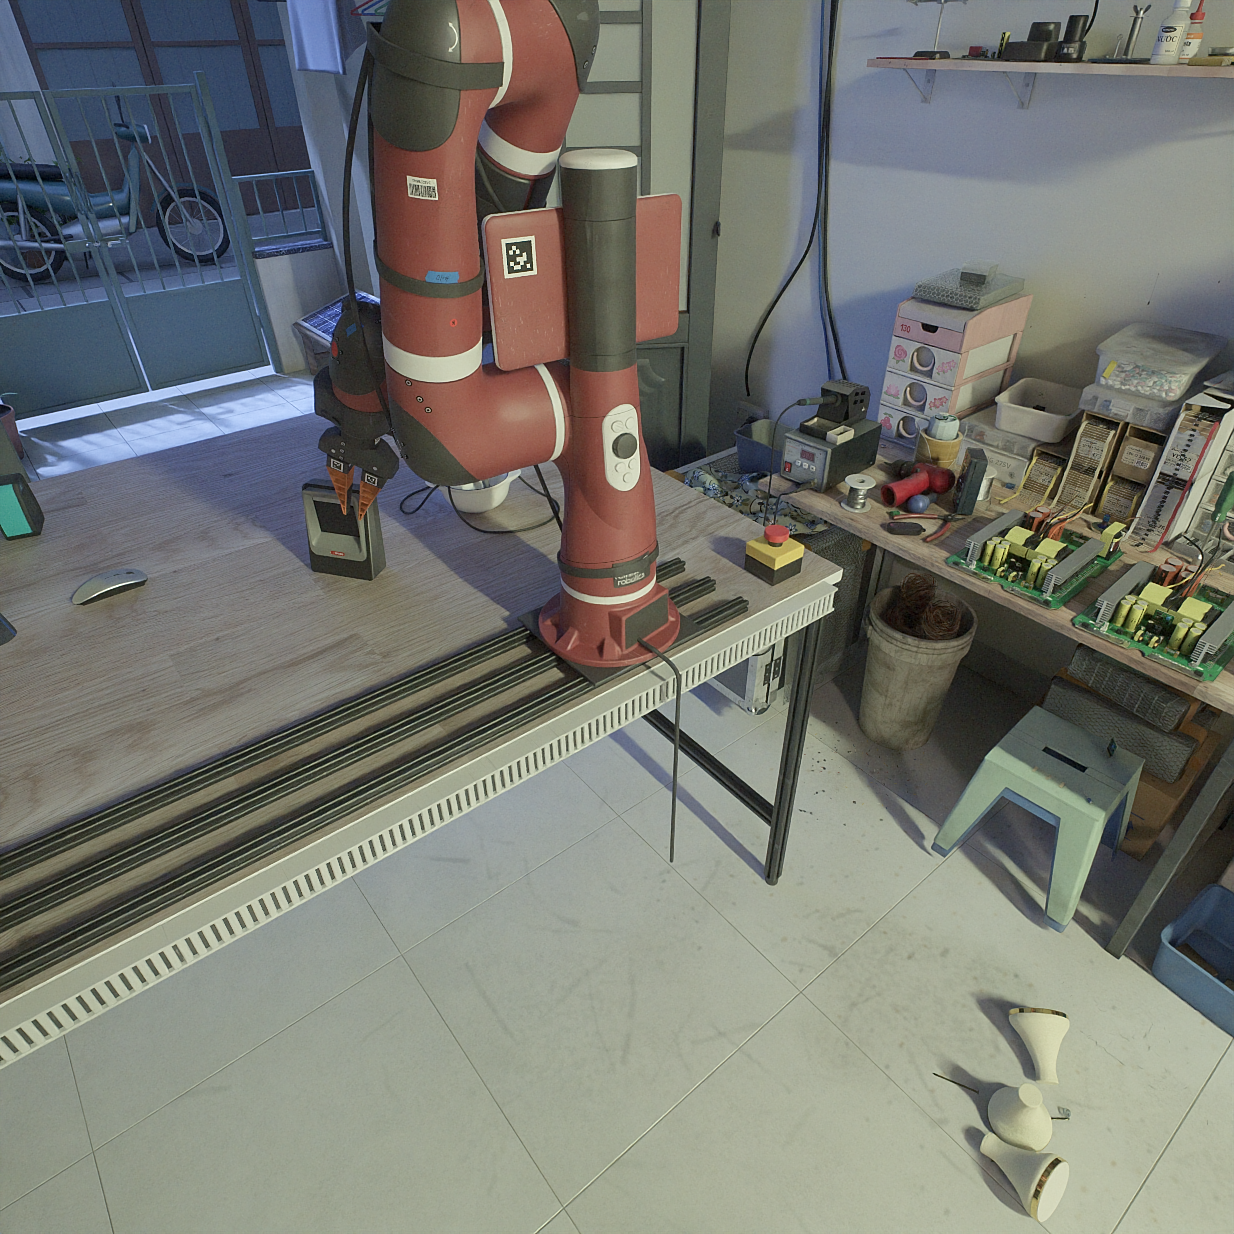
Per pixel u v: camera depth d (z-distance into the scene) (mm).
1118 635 1391
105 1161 1426
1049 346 1953
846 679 2462
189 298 4263
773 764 2181
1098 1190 1379
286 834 902
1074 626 1420
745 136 2398
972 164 1931
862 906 1827
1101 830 1645
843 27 2047
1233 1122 1463
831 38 2065
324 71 3445
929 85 1935
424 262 771
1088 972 1696
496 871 1911
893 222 2141
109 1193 1387
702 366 2603
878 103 2051
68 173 3719
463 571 1372
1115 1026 1605
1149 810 1845
